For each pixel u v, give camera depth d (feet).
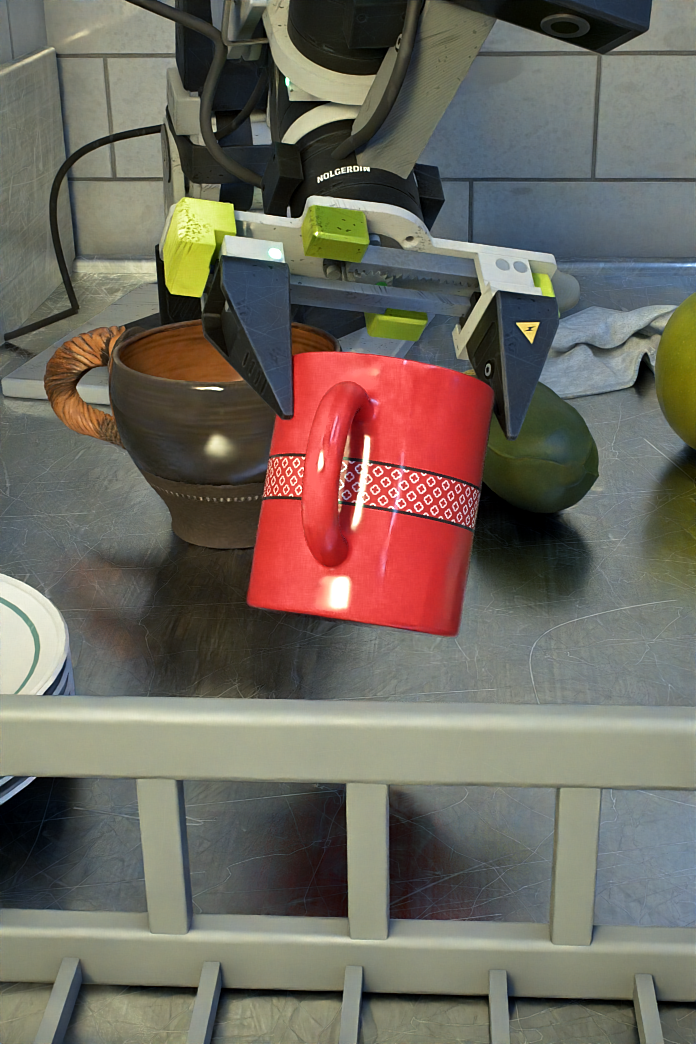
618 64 3.817
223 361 2.582
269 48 2.154
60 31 3.888
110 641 2.135
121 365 2.302
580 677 2.024
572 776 1.341
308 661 2.074
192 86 2.906
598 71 3.835
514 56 3.829
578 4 1.728
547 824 1.720
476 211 4.004
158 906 1.436
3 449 2.834
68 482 2.680
